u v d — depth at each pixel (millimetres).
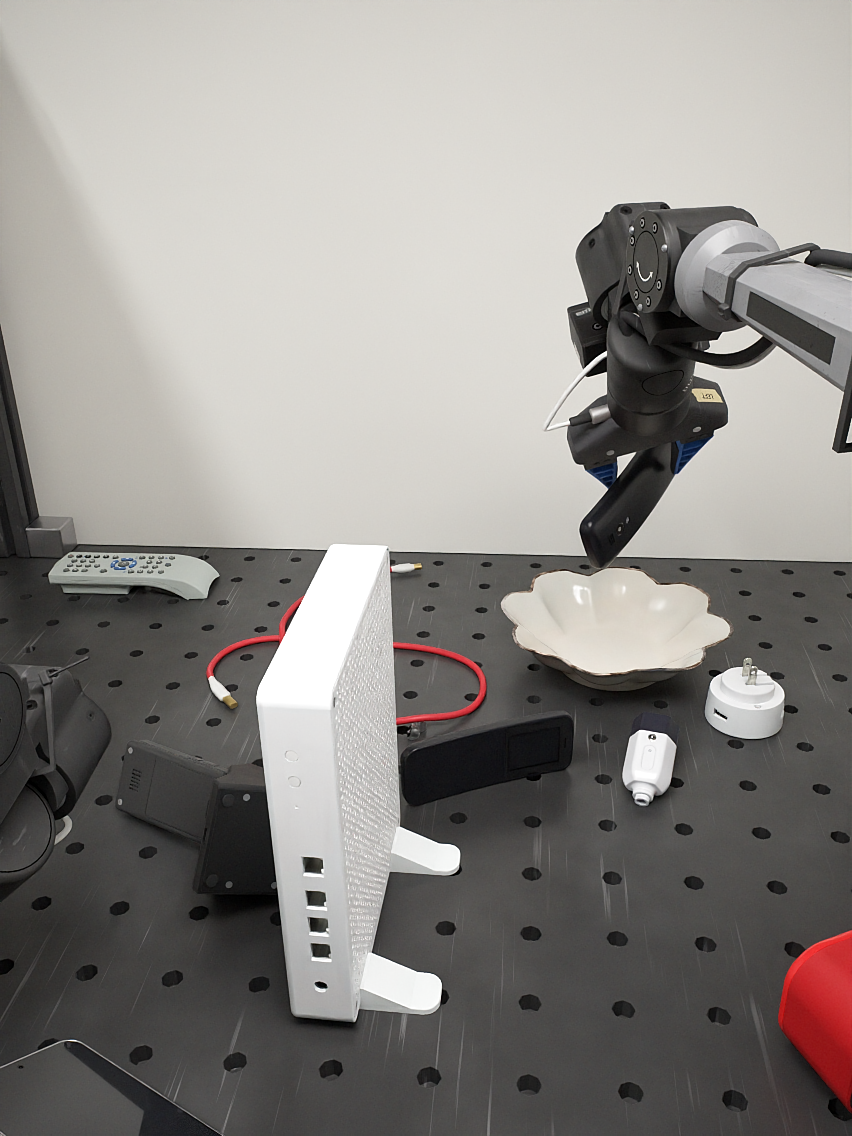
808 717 817
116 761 785
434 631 958
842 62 873
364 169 951
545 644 900
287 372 1044
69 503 1136
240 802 615
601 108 908
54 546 1118
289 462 1087
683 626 903
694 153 916
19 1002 580
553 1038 551
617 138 917
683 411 680
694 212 552
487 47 896
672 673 814
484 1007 570
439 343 1015
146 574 1024
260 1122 510
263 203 974
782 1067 532
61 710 519
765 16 864
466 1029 557
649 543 1084
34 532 1113
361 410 1054
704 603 903
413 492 1087
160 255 1006
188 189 975
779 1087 521
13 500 1096
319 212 972
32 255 1019
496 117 920
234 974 595
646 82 895
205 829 615
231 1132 506
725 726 795
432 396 1039
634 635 922
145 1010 573
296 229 981
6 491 1093
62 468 1118
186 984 589
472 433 1052
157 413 1078
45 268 1023
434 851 679
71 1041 546
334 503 1102
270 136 947
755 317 479
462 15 888
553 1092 521
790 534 1064
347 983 539
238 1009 573
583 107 909
